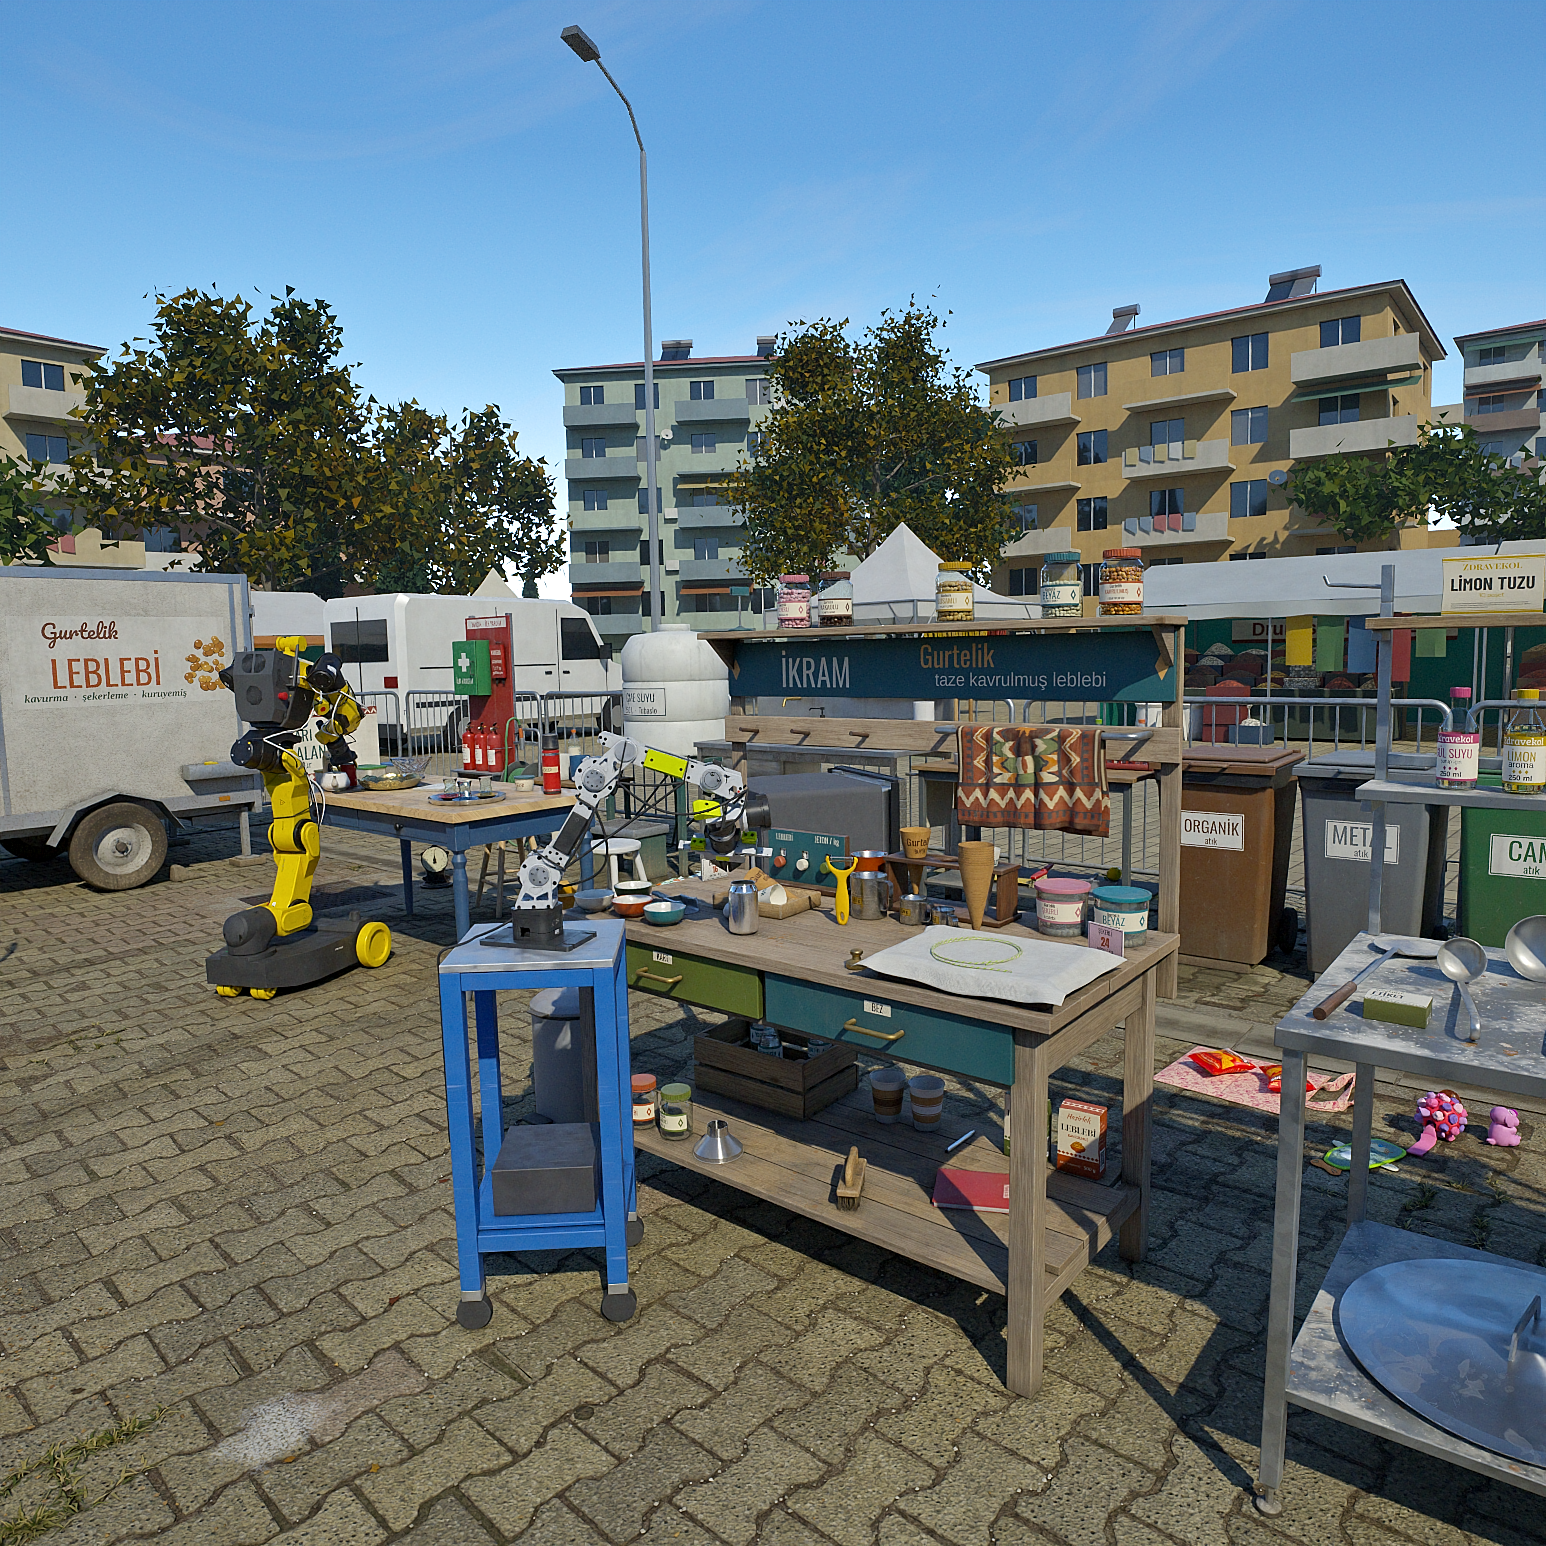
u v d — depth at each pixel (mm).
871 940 2237
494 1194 2112
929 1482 1674
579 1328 2094
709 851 2242
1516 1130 2720
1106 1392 1870
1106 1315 2098
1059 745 2246
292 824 4442
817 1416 1831
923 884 5197
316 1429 1807
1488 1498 1581
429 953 4868
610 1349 2025
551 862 2117
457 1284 2250
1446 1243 1922
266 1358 1999
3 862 7346
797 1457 1735
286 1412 1854
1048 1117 2329
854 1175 2197
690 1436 1790
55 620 6092
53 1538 1556
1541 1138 2768
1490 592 1708
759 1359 1990
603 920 2328
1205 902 4344
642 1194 2628
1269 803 4141
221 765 6781
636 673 6529
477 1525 1598
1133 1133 2253
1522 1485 1357
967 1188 2212
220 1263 2329
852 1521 1598
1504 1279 1766
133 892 6284
